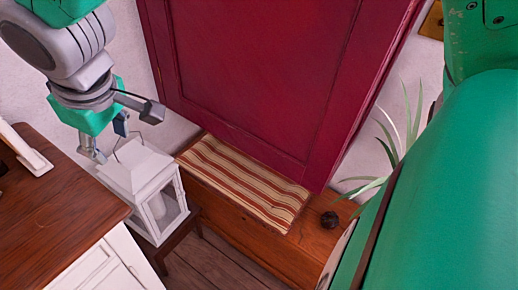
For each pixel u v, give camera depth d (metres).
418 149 0.128
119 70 0.900
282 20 0.599
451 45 0.153
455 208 0.080
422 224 0.081
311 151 0.779
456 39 0.147
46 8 0.200
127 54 0.897
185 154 1.311
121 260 0.670
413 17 0.667
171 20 0.805
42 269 0.470
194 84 0.928
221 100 0.895
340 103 0.629
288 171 0.898
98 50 0.270
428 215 0.081
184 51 0.855
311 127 0.739
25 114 0.726
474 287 0.064
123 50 0.878
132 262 0.710
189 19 0.760
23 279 0.458
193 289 1.379
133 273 0.729
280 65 0.675
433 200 0.085
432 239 0.074
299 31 0.592
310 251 1.081
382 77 0.798
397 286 0.071
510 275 0.065
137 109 0.338
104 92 0.311
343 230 1.150
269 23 0.622
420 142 0.132
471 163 0.091
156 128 1.189
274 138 0.855
